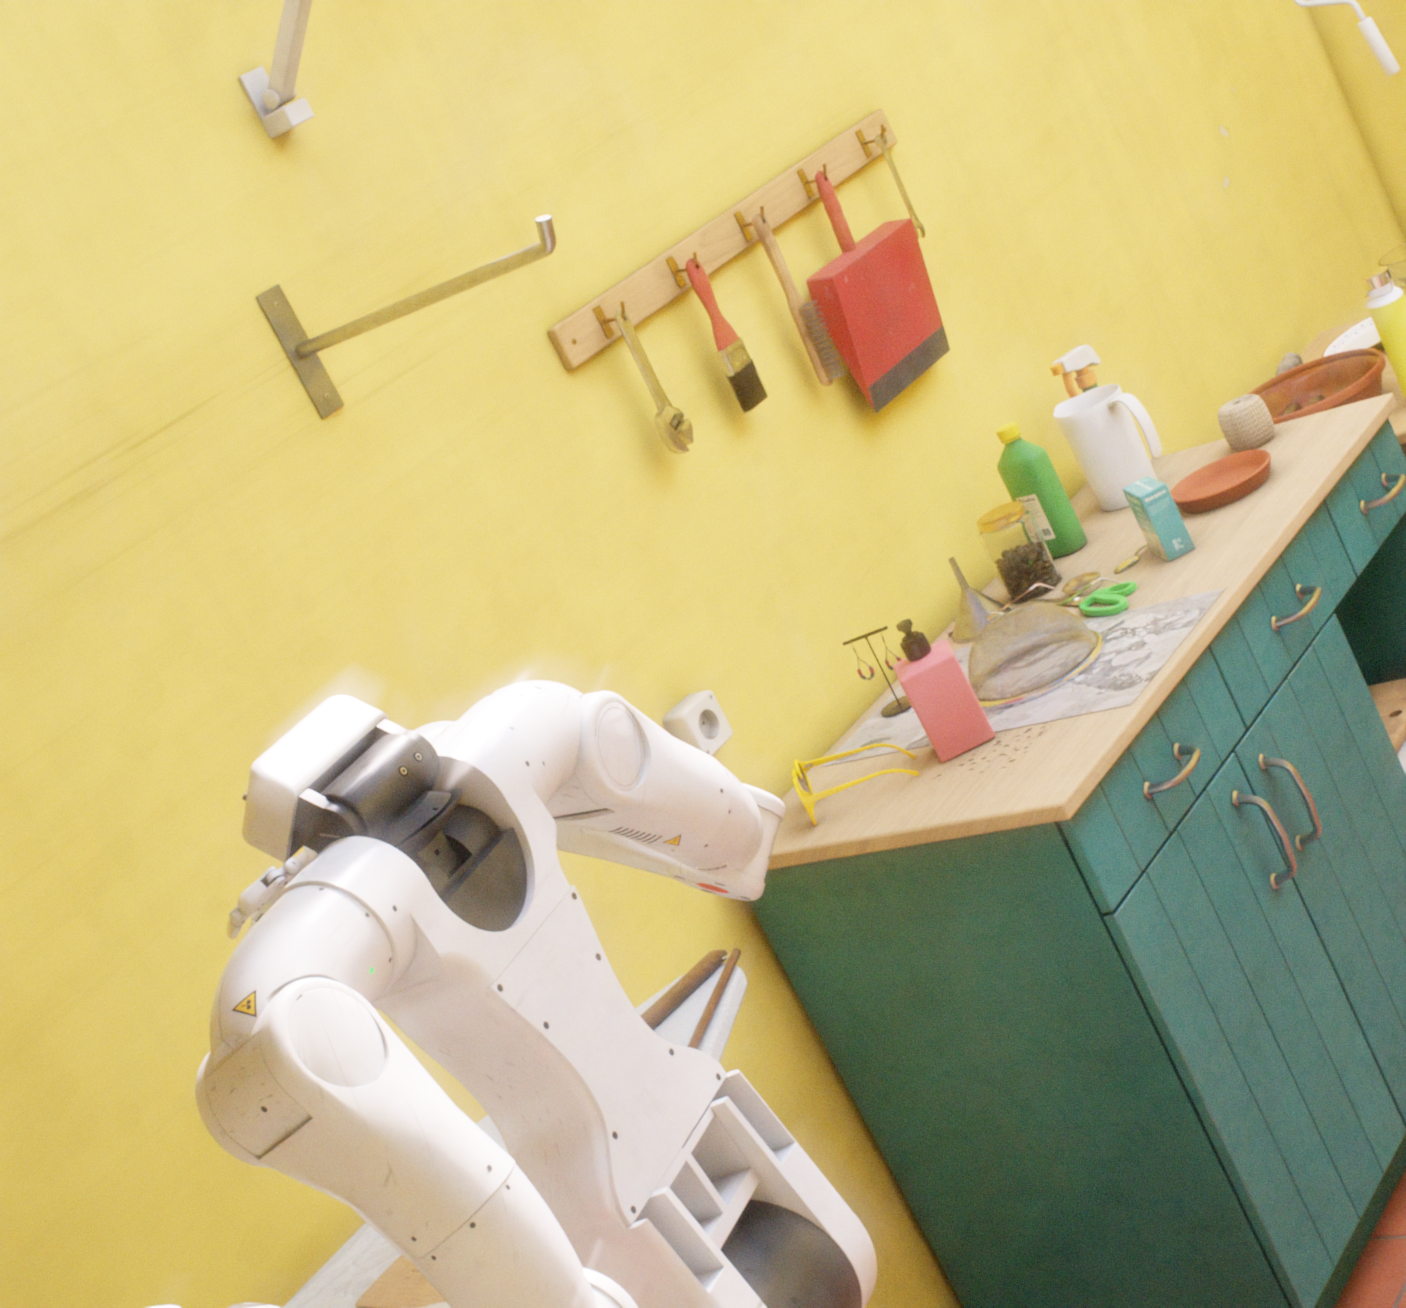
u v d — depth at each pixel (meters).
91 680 2.569
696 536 3.318
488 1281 1.573
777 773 3.348
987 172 4.019
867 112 3.801
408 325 3.000
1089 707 3.087
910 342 3.685
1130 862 2.960
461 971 1.734
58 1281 2.407
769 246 3.474
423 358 3.008
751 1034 3.211
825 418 3.576
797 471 3.504
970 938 3.054
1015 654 3.383
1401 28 4.952
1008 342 3.969
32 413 2.577
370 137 3.012
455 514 2.998
